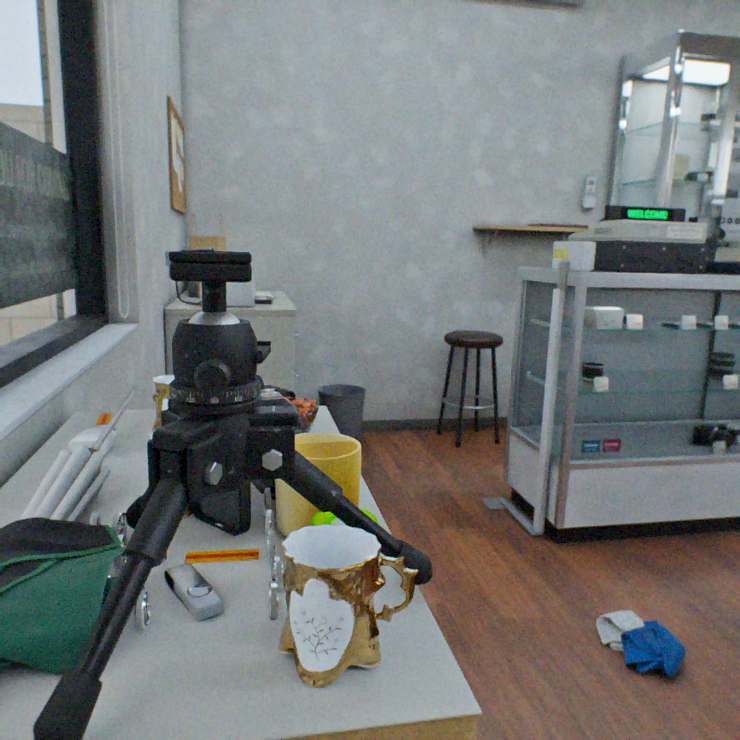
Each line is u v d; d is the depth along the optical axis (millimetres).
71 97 1481
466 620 1680
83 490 584
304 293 3162
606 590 1851
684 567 2002
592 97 3260
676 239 2048
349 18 2951
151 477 393
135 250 1613
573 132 3277
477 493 2559
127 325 1594
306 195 3070
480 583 1869
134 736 330
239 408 410
